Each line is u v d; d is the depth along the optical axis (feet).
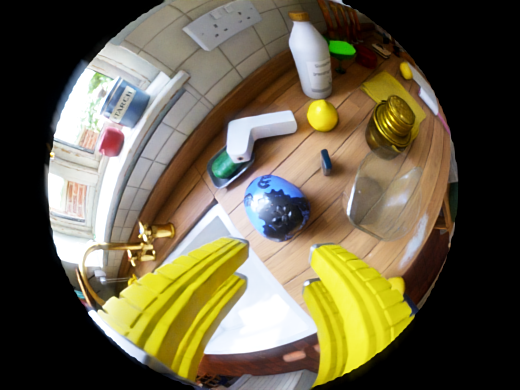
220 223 1.523
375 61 0.684
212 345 1.293
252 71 1.046
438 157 0.457
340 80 0.968
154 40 0.386
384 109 0.549
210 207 1.363
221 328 1.810
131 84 0.623
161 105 0.760
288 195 0.693
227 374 3.301
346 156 0.911
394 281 0.495
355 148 0.888
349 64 0.929
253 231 1.102
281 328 1.107
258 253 1.060
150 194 1.342
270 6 0.466
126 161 0.840
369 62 0.737
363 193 0.834
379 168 0.798
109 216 0.983
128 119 0.737
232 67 0.919
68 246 0.665
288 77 1.175
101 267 1.271
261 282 1.775
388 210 0.734
